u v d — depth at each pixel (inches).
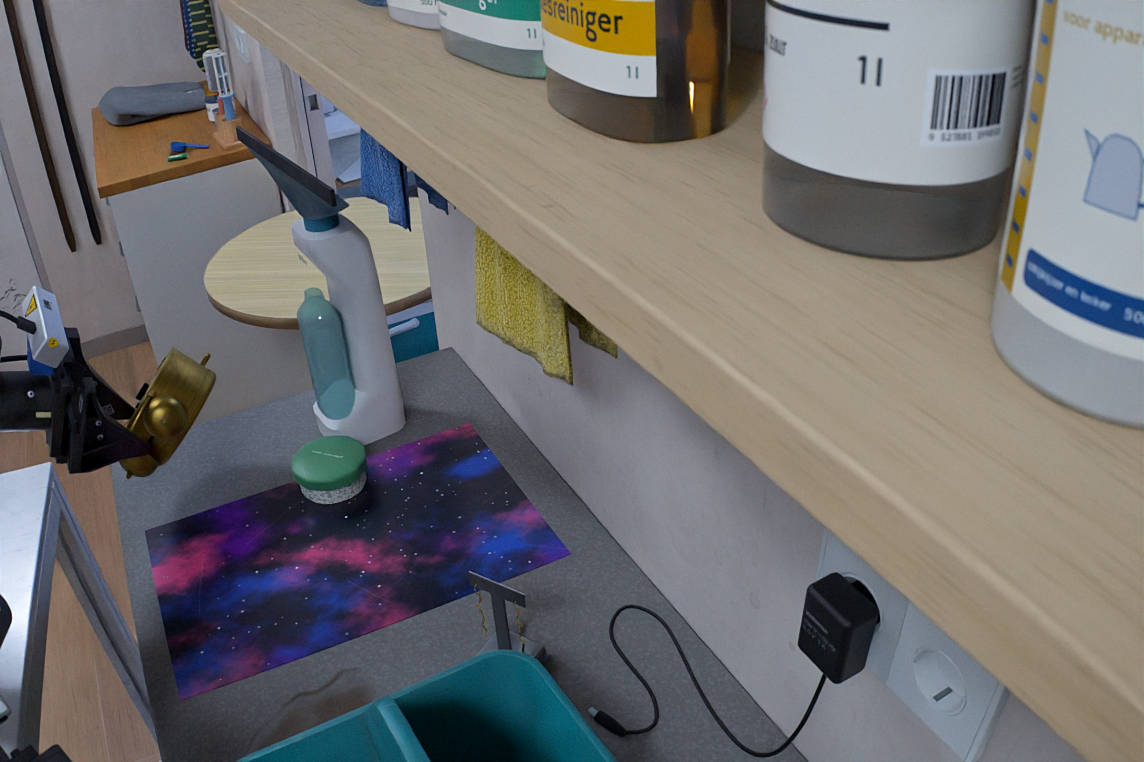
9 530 40.63
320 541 35.55
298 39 23.14
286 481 38.90
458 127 15.30
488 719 25.77
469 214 13.90
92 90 106.03
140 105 95.62
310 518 36.74
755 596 26.41
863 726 22.92
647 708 28.18
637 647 30.35
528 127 15.06
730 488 25.98
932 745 20.33
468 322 44.02
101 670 74.63
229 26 93.14
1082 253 6.96
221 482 39.02
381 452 40.28
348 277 37.01
